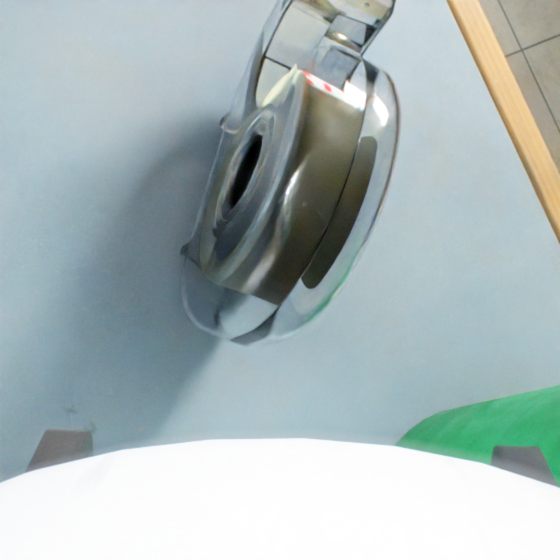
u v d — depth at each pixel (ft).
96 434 0.863
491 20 4.356
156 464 0.195
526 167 1.104
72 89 0.911
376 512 0.174
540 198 1.104
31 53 0.902
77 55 0.919
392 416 0.979
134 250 0.906
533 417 0.774
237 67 0.982
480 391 1.024
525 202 1.091
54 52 0.910
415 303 1.013
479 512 0.180
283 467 0.190
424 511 0.176
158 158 0.932
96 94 0.919
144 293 0.903
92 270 0.888
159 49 0.952
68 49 0.916
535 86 4.386
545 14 4.487
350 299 0.984
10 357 0.846
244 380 0.925
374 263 1.002
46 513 0.181
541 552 0.171
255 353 0.934
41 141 0.891
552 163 1.118
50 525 0.175
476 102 1.089
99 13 0.935
